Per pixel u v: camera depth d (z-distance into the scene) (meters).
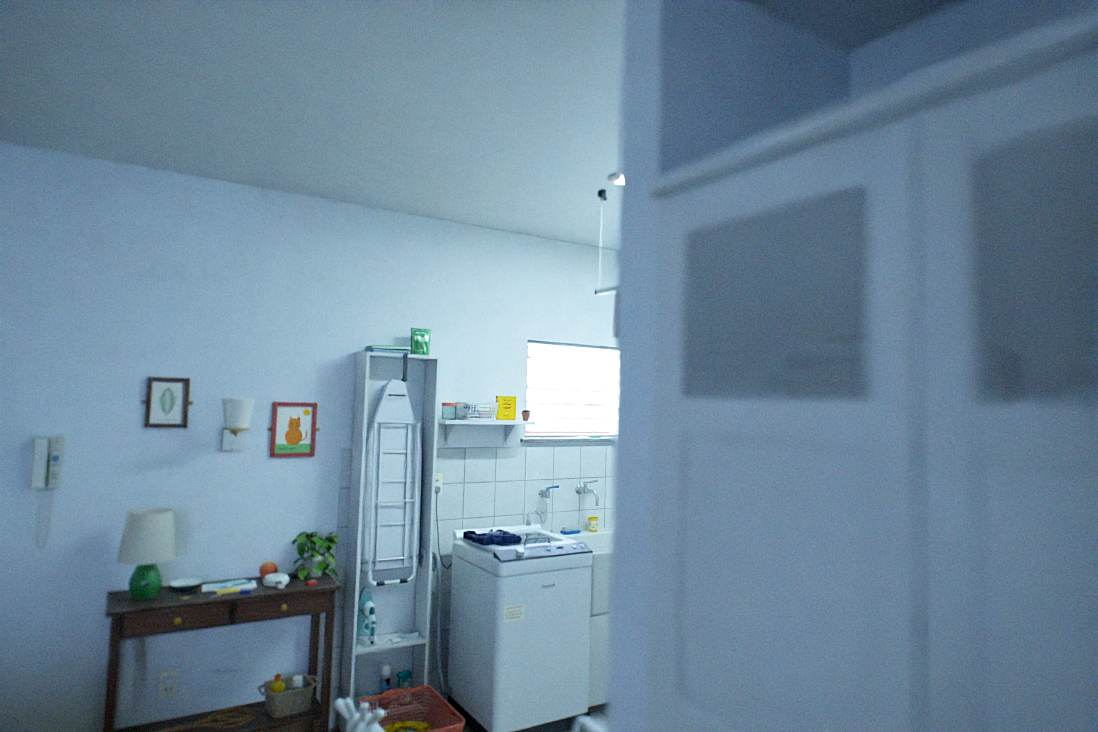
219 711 3.107
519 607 3.309
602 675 3.677
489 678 3.279
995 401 0.898
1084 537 0.813
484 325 4.017
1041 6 1.535
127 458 3.046
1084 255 0.834
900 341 1.013
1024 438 0.867
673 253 1.446
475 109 2.406
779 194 1.219
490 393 4.019
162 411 3.121
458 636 3.591
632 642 1.514
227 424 3.128
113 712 2.713
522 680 3.301
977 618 0.904
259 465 3.334
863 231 1.081
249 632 3.279
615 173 3.023
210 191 3.271
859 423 1.061
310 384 3.478
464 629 3.537
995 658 0.886
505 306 4.097
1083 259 0.838
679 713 1.348
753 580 1.224
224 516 3.243
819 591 1.110
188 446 3.176
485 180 3.184
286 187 3.383
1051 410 0.844
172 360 3.156
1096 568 0.802
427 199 3.517
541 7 1.770
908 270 1.009
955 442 0.938
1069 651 0.819
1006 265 0.906
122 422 3.042
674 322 1.431
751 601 1.225
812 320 1.148
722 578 1.285
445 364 3.876
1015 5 1.581
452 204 3.594
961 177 0.953
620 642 1.549
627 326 1.598
